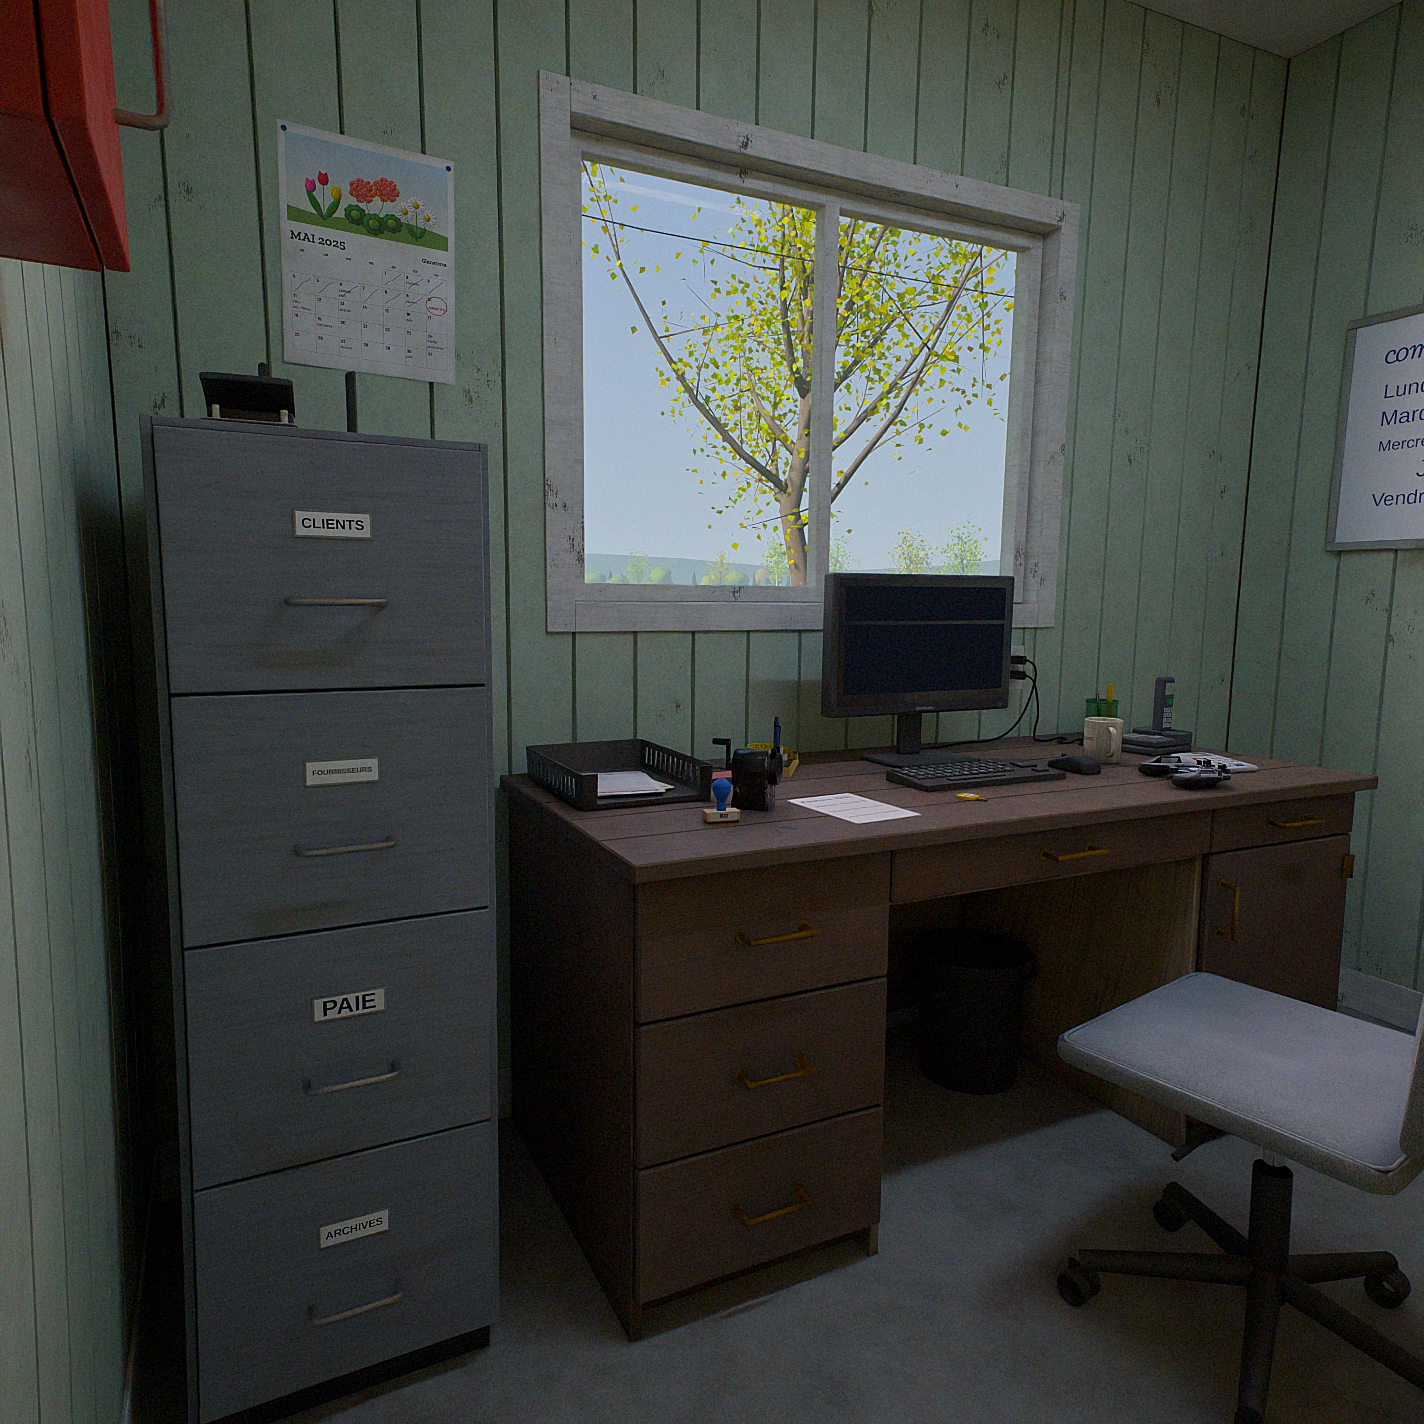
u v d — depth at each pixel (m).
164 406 1.680
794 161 2.140
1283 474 2.822
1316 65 2.714
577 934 1.632
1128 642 2.777
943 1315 1.546
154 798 1.739
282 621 1.201
